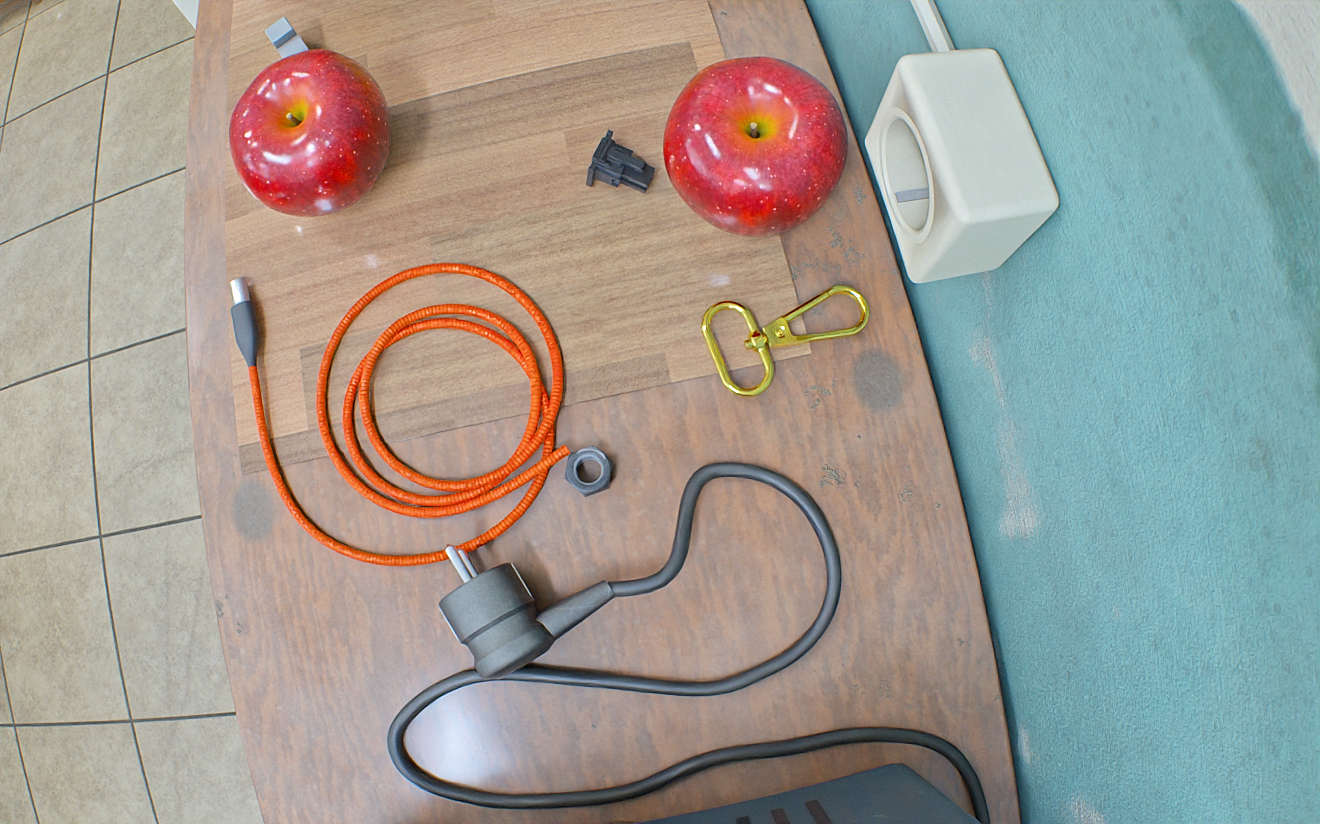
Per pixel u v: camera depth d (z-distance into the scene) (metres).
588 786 0.346
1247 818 0.170
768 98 0.330
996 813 0.337
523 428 0.378
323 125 0.335
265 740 0.350
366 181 0.369
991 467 0.343
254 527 0.371
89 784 1.153
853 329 0.378
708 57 0.414
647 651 0.358
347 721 0.352
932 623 0.357
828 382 0.380
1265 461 0.162
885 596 0.360
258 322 0.390
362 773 0.347
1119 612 0.246
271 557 0.368
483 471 0.374
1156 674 0.224
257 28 0.428
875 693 0.351
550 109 0.409
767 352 0.376
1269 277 0.149
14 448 1.280
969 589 0.360
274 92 0.336
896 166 0.289
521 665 0.330
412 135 0.408
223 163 0.410
